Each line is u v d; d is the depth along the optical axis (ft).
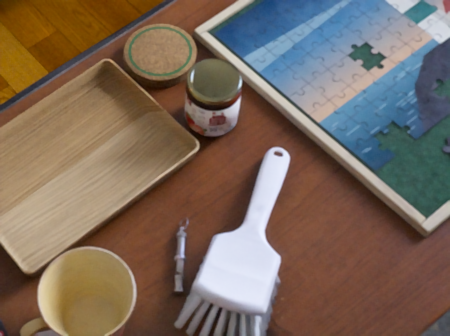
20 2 5.814
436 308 2.871
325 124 3.301
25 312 2.964
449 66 3.425
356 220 3.085
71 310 2.931
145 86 3.524
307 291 2.936
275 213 3.125
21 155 3.346
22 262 3.060
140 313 2.931
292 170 3.229
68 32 5.617
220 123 3.231
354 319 2.866
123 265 2.740
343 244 3.032
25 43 5.586
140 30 3.636
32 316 2.953
